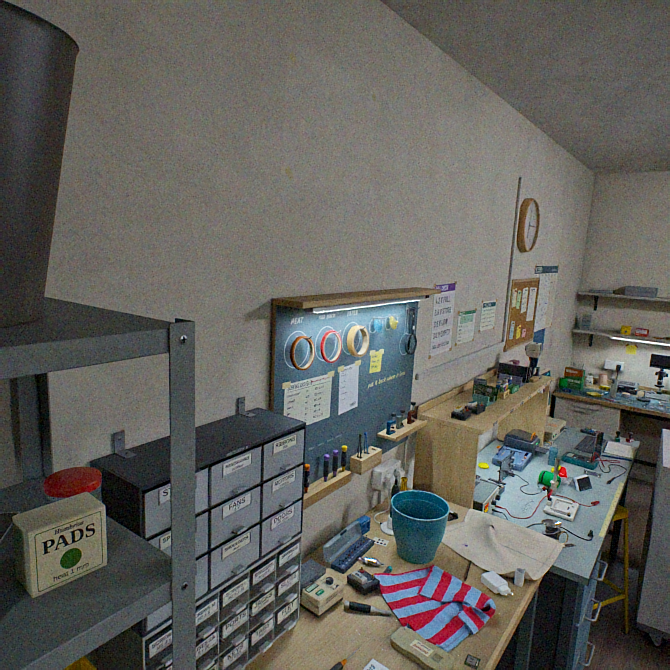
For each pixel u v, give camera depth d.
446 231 2.047
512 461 2.462
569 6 1.447
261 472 1.091
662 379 3.953
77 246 0.862
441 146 1.906
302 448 1.189
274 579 1.183
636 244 4.149
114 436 0.963
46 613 0.539
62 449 0.891
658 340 3.939
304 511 1.516
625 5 1.426
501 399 2.264
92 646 0.526
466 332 2.379
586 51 1.755
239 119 1.107
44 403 0.815
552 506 2.128
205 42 1.010
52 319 0.566
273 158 1.207
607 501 2.245
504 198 2.546
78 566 0.594
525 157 2.723
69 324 0.540
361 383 1.644
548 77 2.027
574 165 3.636
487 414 2.043
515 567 1.536
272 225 1.236
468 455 1.907
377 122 1.540
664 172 3.983
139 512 0.848
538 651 1.865
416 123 1.731
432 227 1.940
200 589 0.985
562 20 1.534
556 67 1.917
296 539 1.248
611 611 2.681
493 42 1.717
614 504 2.220
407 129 1.688
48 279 0.832
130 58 0.891
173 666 0.617
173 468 0.574
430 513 1.635
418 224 1.845
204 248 1.080
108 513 0.910
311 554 1.560
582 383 4.087
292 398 1.364
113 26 0.860
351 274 1.541
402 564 1.531
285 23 1.177
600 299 4.352
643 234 4.113
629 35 1.615
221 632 1.112
